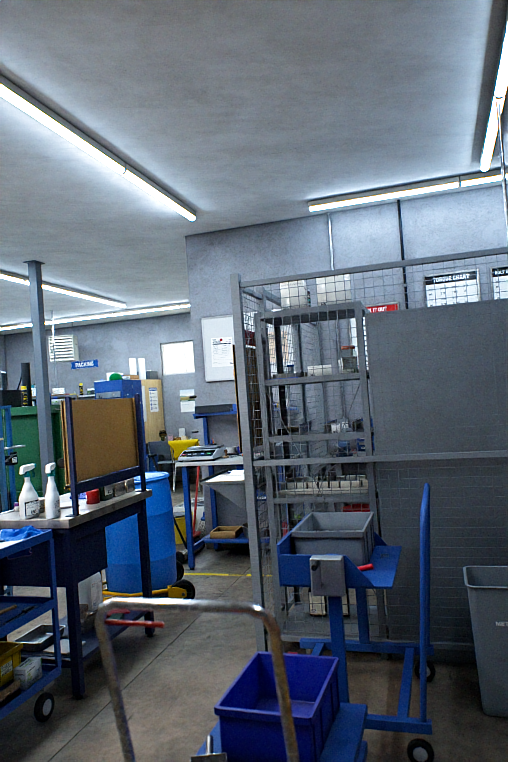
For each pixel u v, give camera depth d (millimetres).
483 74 3228
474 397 3071
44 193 4509
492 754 2323
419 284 5279
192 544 5185
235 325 3355
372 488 3224
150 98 3226
